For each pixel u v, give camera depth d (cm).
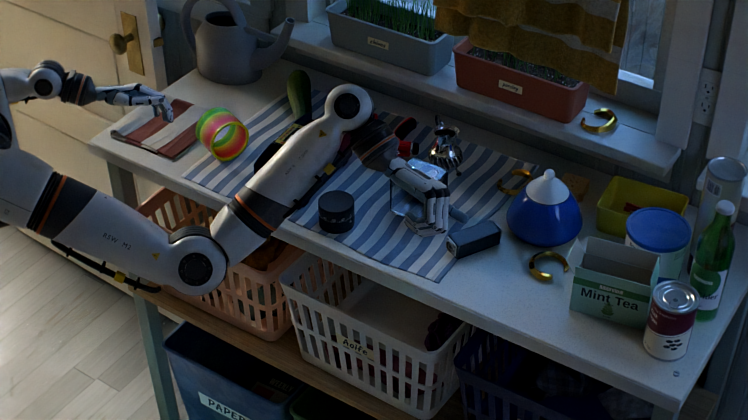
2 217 145.1
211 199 205.8
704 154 195.1
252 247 153.5
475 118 222.4
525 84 201.4
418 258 191.1
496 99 208.1
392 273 188.2
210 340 274.3
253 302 224.7
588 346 174.1
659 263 175.9
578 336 175.9
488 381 192.7
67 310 310.7
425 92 224.7
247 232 151.7
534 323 178.4
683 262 189.8
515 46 169.9
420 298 186.5
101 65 261.2
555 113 201.5
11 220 145.4
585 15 156.6
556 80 202.5
